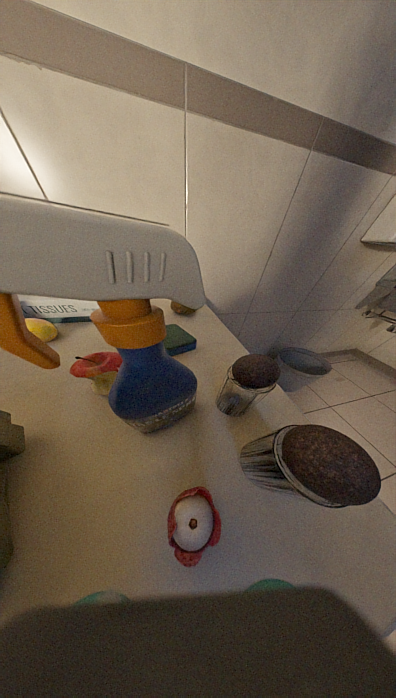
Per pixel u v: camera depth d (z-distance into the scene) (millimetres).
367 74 298
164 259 56
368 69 294
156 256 54
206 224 426
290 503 135
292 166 375
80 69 235
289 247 533
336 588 102
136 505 127
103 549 108
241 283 601
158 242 51
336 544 118
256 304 709
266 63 266
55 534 112
